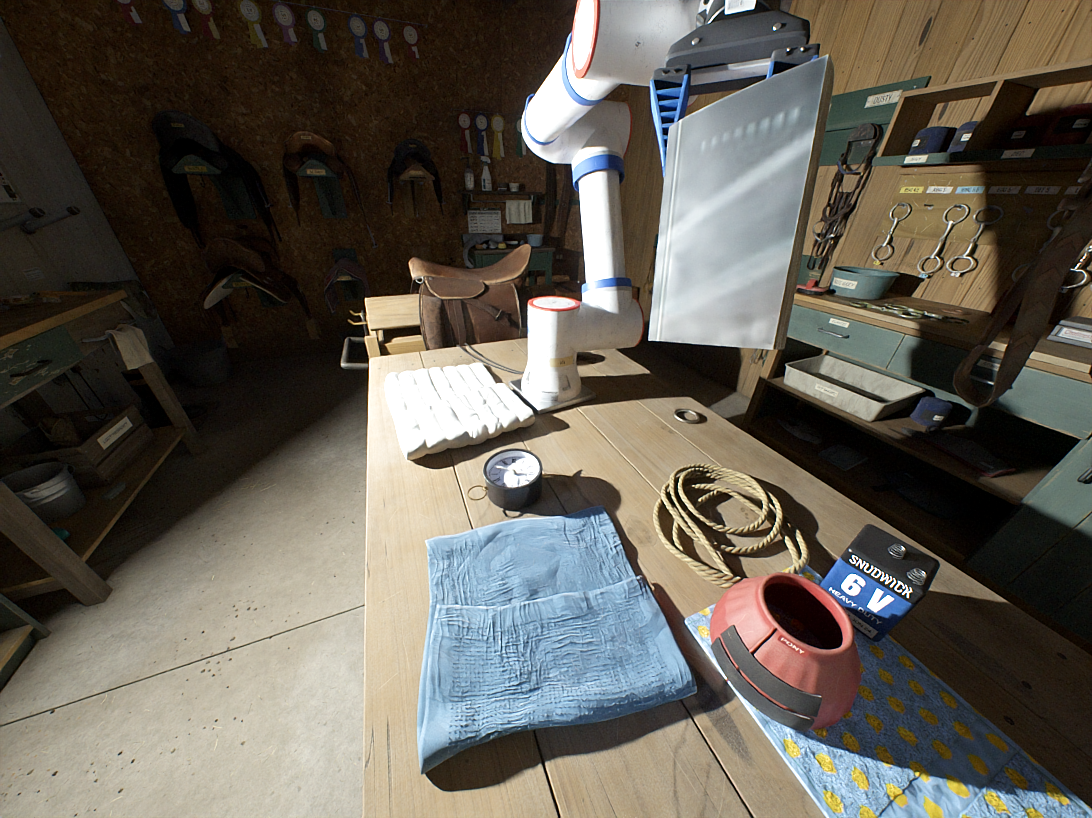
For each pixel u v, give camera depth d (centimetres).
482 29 251.5
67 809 79.1
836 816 27.6
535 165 306.9
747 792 29.1
